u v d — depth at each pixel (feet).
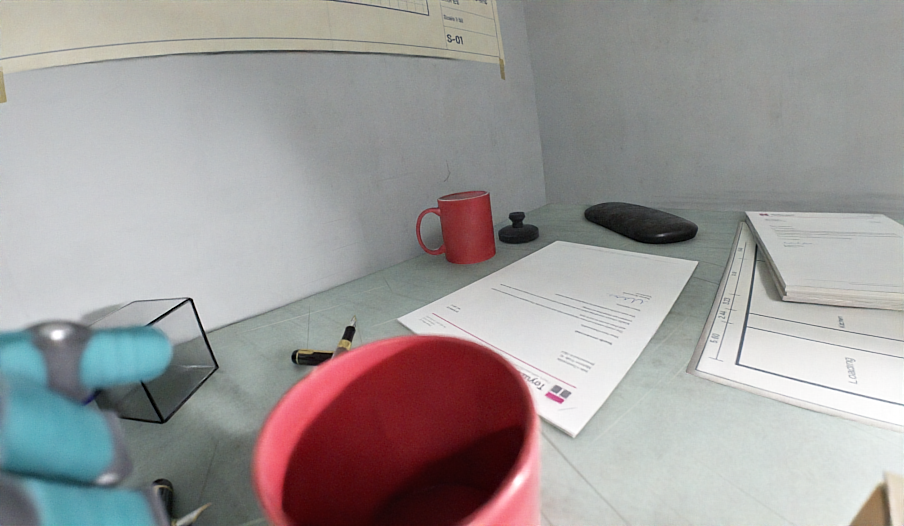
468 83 2.035
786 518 0.251
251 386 0.736
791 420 0.387
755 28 1.336
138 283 0.927
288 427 0.277
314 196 1.403
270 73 1.229
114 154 0.862
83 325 0.183
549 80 2.433
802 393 0.426
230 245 1.163
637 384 0.594
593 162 2.323
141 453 0.481
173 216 1.013
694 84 1.674
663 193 1.976
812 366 0.473
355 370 0.368
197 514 0.310
